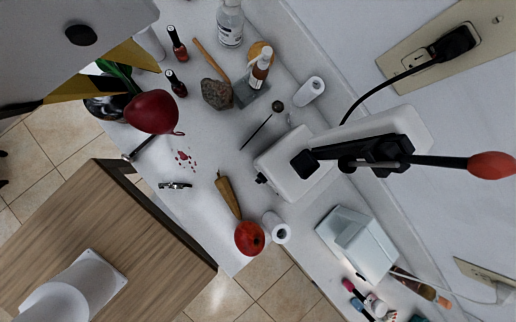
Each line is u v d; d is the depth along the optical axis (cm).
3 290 25.0
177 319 107.1
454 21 13.1
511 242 20.1
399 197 35.3
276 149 27.2
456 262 31.5
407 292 47.5
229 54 34.0
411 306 47.6
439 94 18.1
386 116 13.4
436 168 24.1
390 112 13.4
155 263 31.0
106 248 29.5
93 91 8.8
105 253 29.4
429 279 43.0
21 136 95.7
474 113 16.3
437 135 21.1
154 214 32.7
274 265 122.9
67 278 22.6
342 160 15.8
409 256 44.6
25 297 25.7
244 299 116.9
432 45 15.4
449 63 15.4
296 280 125.4
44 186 97.0
